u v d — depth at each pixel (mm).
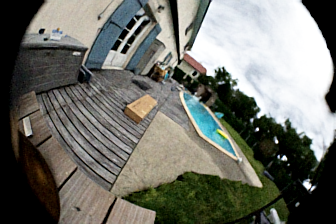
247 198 1055
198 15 4448
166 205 570
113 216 57
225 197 953
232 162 2449
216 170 1588
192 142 2027
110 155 715
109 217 51
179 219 446
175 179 895
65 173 57
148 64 3749
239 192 1197
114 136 927
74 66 747
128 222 60
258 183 2121
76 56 686
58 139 380
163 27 3075
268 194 1535
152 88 3415
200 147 2054
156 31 2827
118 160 733
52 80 476
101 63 1778
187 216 517
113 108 1269
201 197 824
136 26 2057
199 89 12759
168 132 1771
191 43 10424
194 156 1610
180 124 2414
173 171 1047
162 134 1598
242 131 17734
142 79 3550
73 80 857
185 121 2827
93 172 466
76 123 649
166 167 1045
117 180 565
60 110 546
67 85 801
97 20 860
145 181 726
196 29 6521
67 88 778
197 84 15698
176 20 3043
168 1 1786
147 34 2656
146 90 2843
